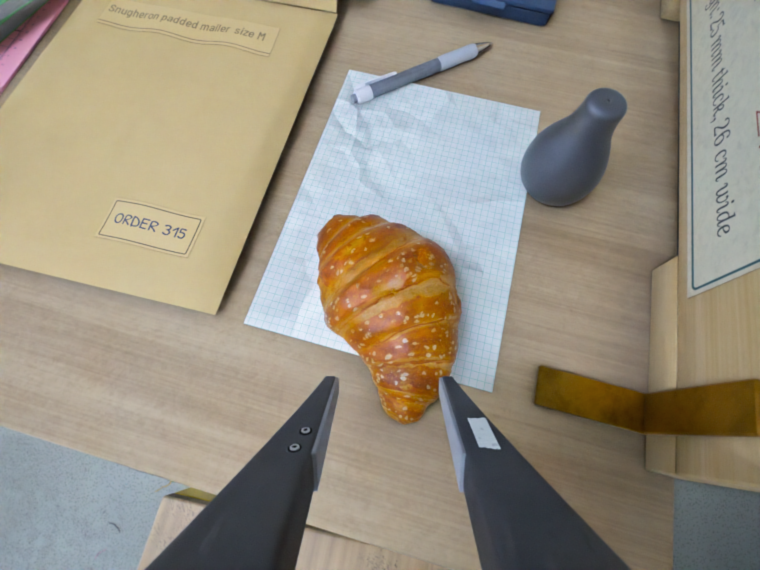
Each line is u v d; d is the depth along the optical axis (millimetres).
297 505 82
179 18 329
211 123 291
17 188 272
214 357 250
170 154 281
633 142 315
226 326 257
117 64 310
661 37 358
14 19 342
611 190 299
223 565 66
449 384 135
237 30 324
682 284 239
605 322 262
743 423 170
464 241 281
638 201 296
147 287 251
